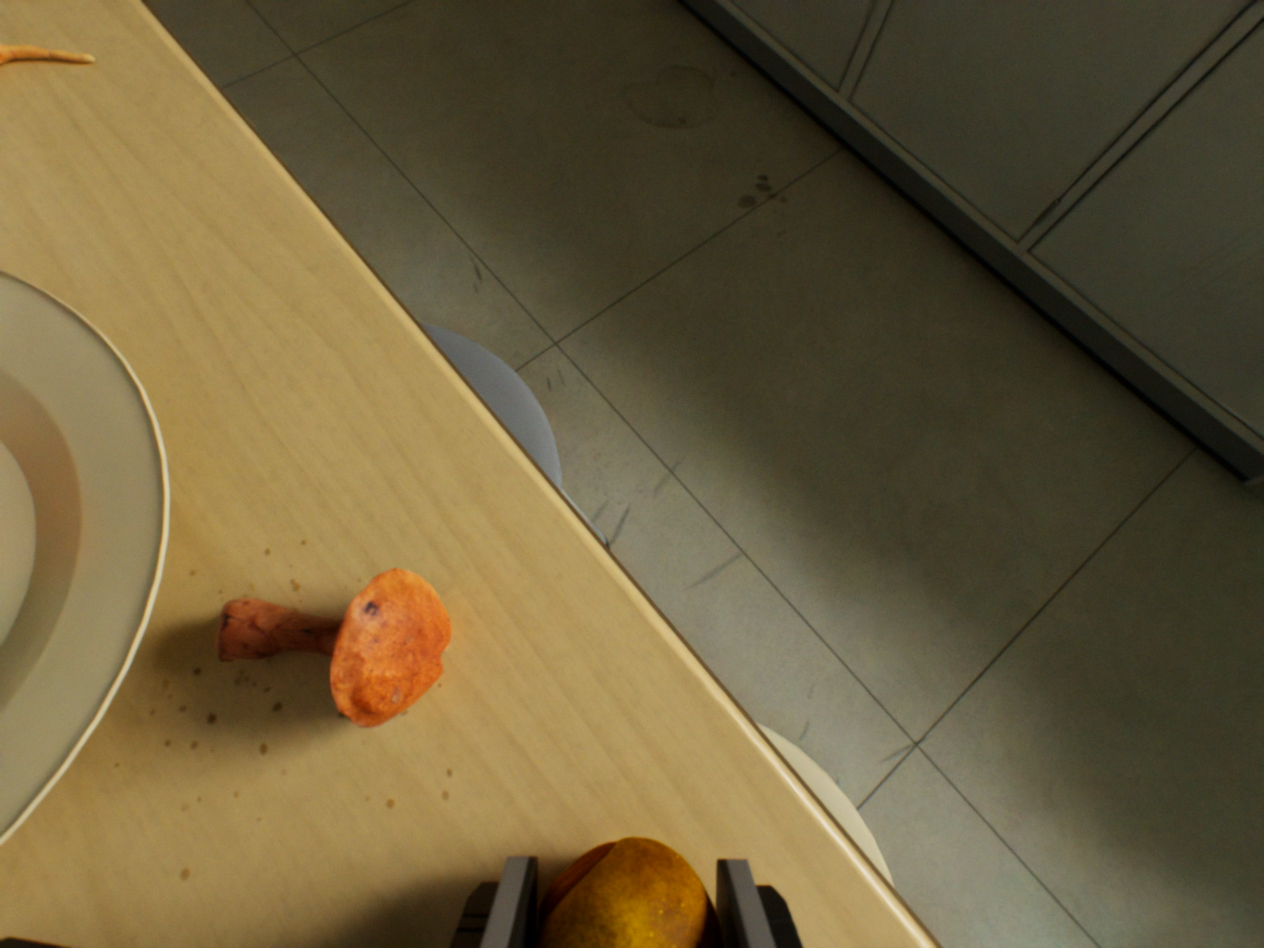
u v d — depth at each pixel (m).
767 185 1.185
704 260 1.120
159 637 0.172
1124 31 0.771
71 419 0.177
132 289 0.206
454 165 1.157
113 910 0.152
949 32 0.914
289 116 1.171
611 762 0.168
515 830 0.161
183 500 0.184
